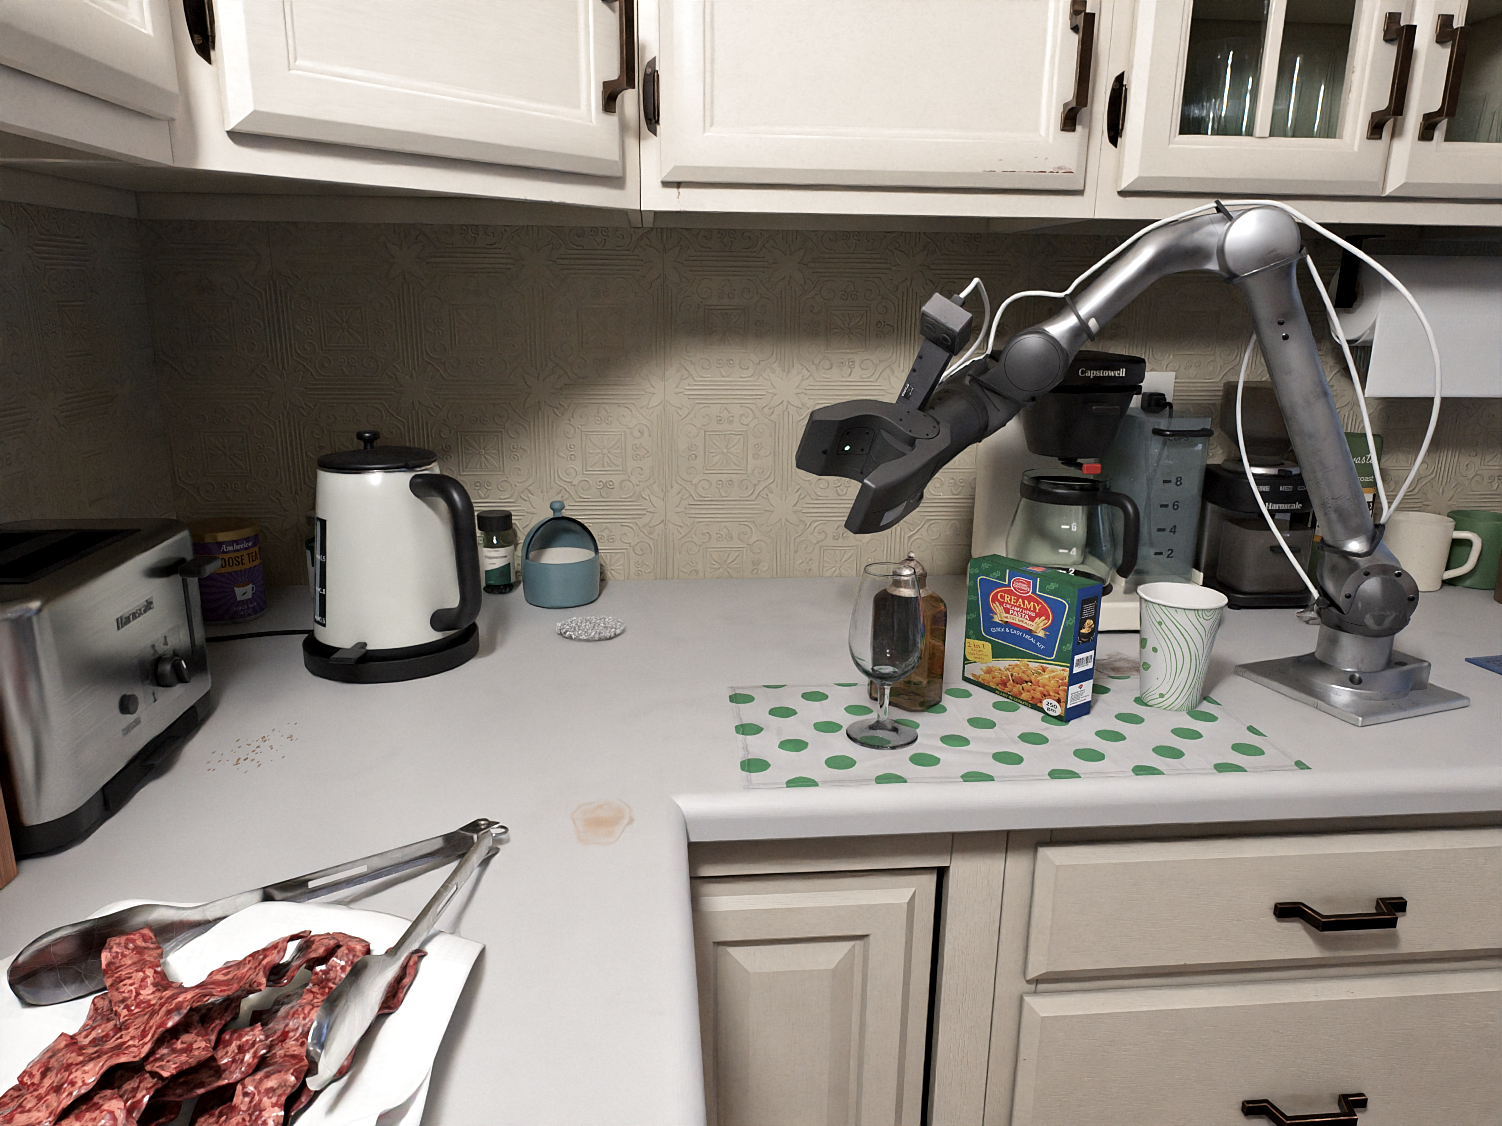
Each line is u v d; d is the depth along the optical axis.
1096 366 1.122
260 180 1.078
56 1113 0.424
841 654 1.125
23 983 0.519
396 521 1.018
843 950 0.890
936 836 0.859
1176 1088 0.934
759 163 0.976
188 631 0.887
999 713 0.970
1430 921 0.912
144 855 0.714
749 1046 0.901
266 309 1.273
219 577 1.183
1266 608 1.308
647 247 1.297
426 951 0.572
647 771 0.847
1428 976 0.937
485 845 0.697
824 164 0.981
